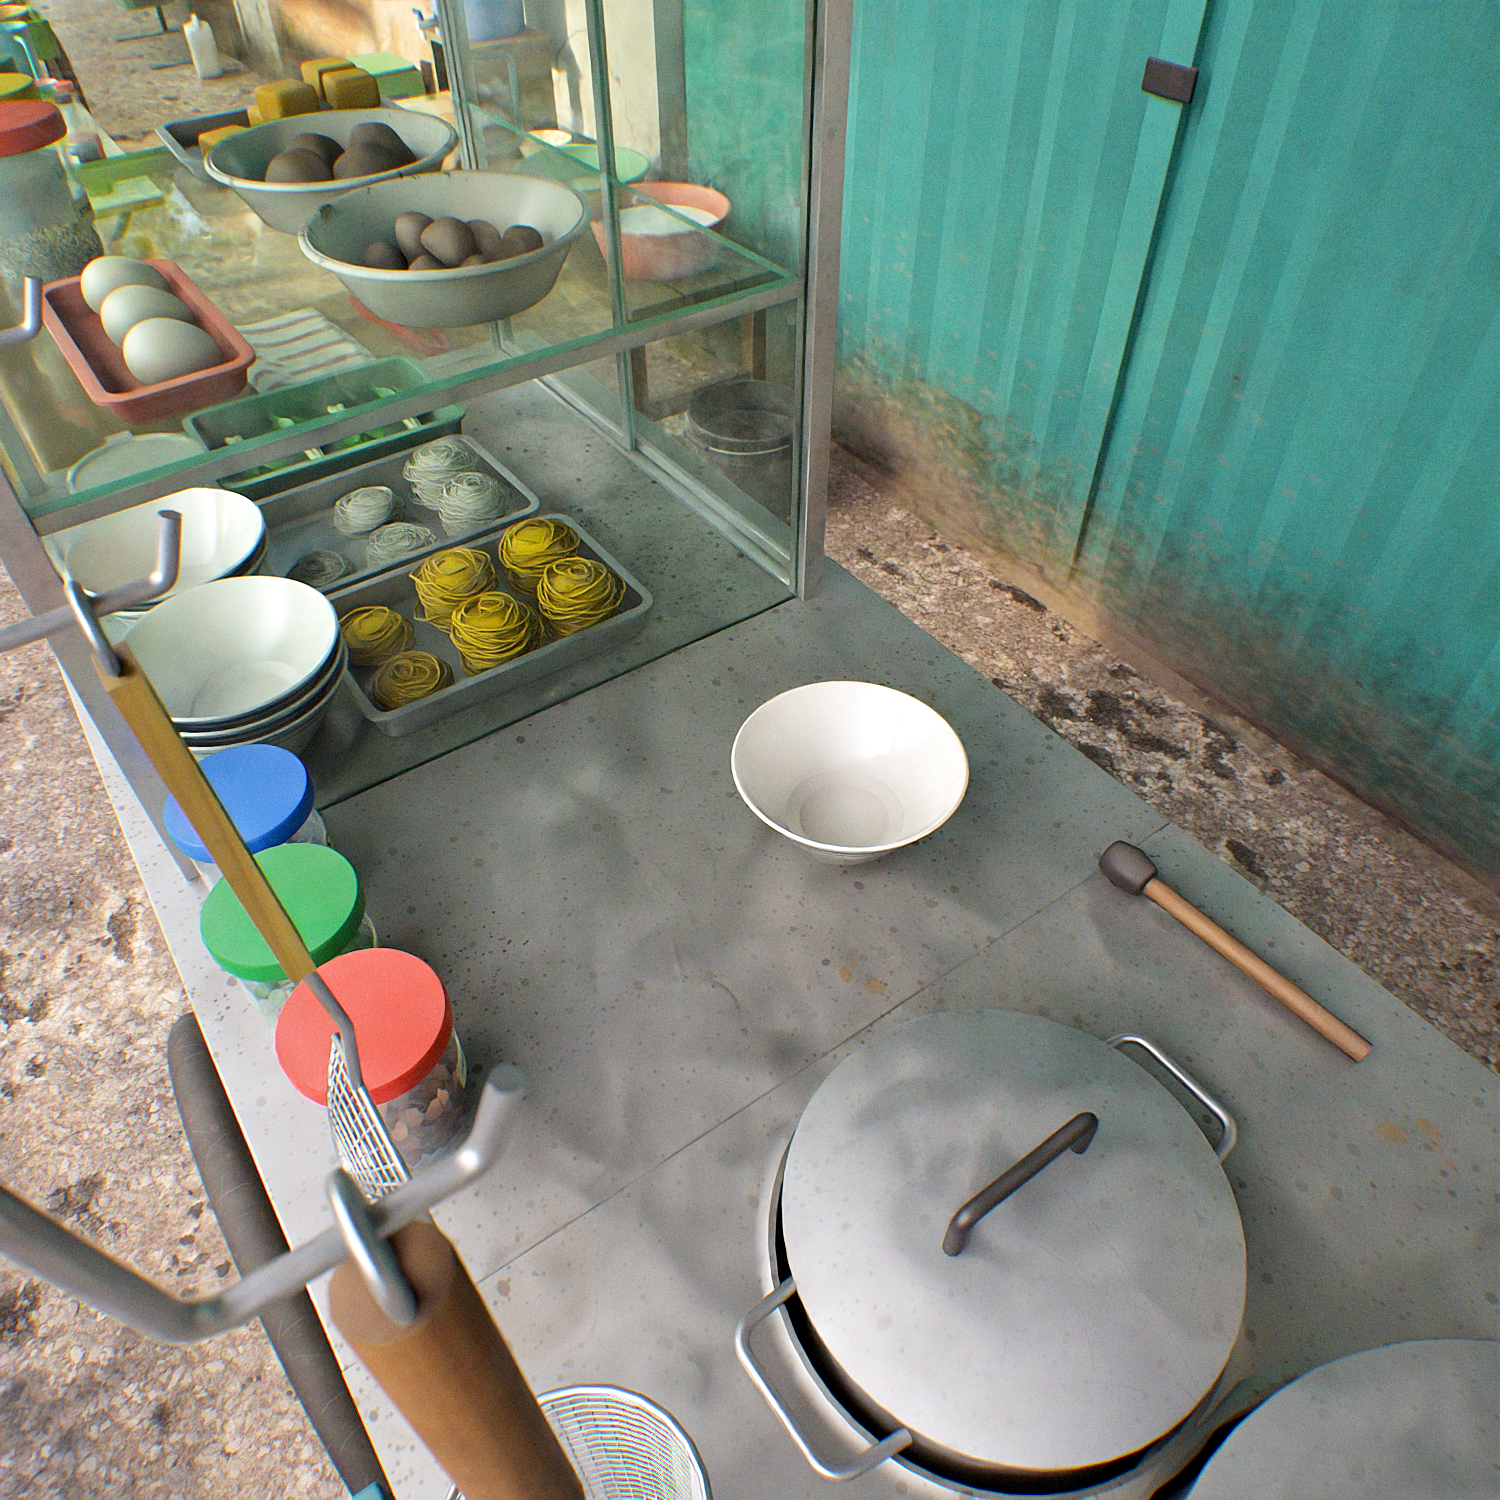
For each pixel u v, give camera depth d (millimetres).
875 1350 517
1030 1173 528
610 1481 475
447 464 1082
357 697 860
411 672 885
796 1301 618
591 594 930
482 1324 180
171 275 744
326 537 1069
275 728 792
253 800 691
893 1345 517
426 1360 168
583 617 928
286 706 791
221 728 773
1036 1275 529
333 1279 170
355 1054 420
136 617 884
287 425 1178
